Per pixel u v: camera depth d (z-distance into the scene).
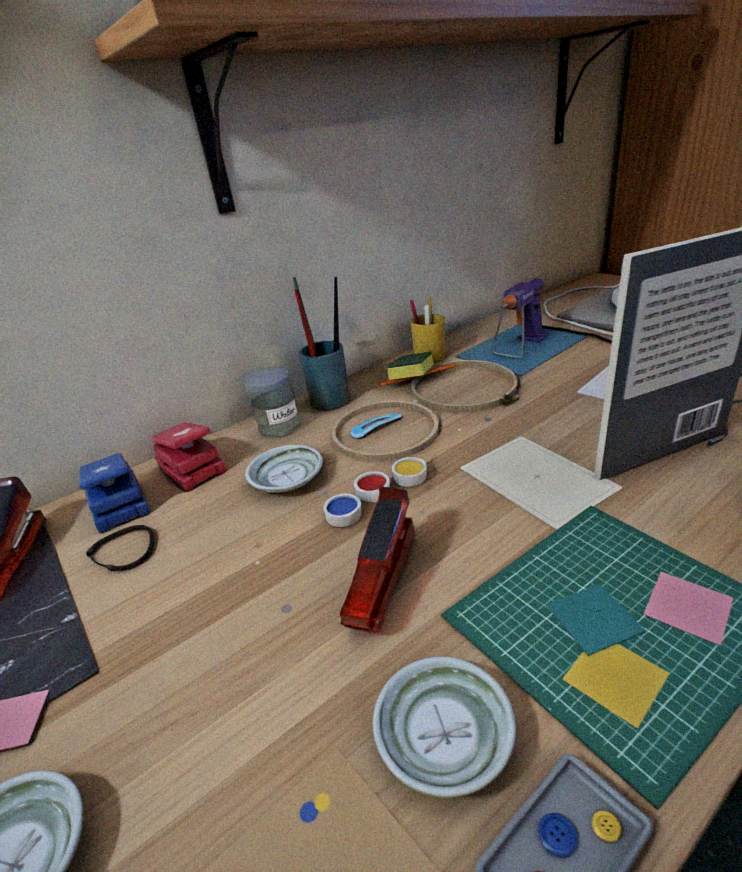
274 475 0.659
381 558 0.452
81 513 0.652
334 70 0.715
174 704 0.415
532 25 0.722
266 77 0.665
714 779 0.328
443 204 0.915
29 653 0.472
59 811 0.346
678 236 1.119
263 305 0.772
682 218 1.099
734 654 0.394
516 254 1.080
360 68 0.736
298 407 0.832
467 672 0.388
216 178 0.667
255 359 0.796
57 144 0.560
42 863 0.323
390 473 0.649
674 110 1.033
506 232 1.038
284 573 0.523
